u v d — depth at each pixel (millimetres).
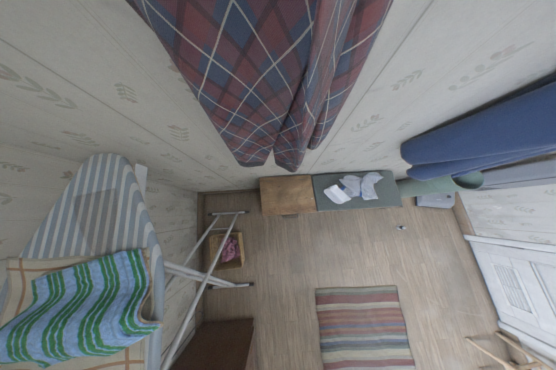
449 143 342
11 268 280
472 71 227
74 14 137
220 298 1017
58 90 212
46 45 159
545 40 189
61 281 262
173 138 358
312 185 767
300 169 698
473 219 1072
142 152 420
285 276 1054
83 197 315
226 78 154
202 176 705
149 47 167
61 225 301
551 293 795
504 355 956
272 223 1141
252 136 272
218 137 367
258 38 119
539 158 779
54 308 234
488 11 155
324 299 1014
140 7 106
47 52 166
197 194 1119
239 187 1047
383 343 960
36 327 212
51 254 288
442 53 196
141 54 174
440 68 218
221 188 1039
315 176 762
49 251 289
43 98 224
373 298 1020
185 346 819
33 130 295
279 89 156
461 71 226
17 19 138
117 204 312
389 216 1162
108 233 298
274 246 1101
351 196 728
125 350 252
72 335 206
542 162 649
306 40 101
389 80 233
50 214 306
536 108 233
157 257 292
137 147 390
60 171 416
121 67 187
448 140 340
